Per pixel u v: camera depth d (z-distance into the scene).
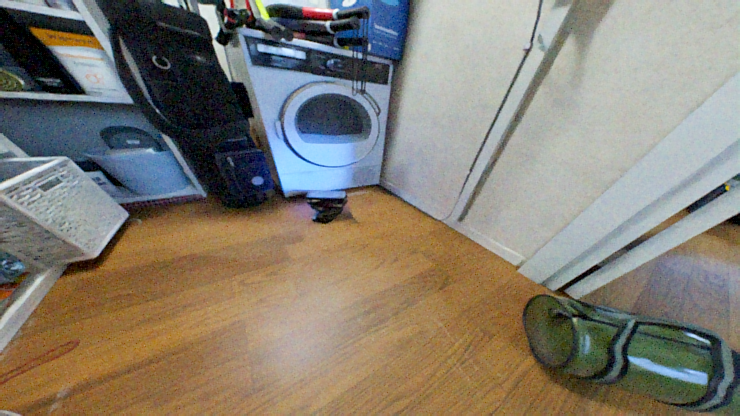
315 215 0.970
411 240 0.890
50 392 0.379
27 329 0.466
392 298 0.621
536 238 0.713
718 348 0.369
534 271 0.719
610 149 0.501
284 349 0.474
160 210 0.932
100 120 0.961
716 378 0.362
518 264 0.801
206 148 0.745
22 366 0.407
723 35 0.350
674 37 0.386
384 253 0.800
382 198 1.244
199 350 0.458
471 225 0.923
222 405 0.382
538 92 0.575
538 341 0.489
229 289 0.601
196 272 0.645
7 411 0.348
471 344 0.519
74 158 0.998
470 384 0.444
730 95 0.343
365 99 0.952
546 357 0.458
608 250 0.547
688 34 0.374
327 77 0.842
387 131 1.185
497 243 0.839
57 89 0.657
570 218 0.614
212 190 0.868
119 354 0.439
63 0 0.572
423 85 0.878
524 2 0.536
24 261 0.531
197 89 0.633
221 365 0.437
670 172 0.418
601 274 0.592
